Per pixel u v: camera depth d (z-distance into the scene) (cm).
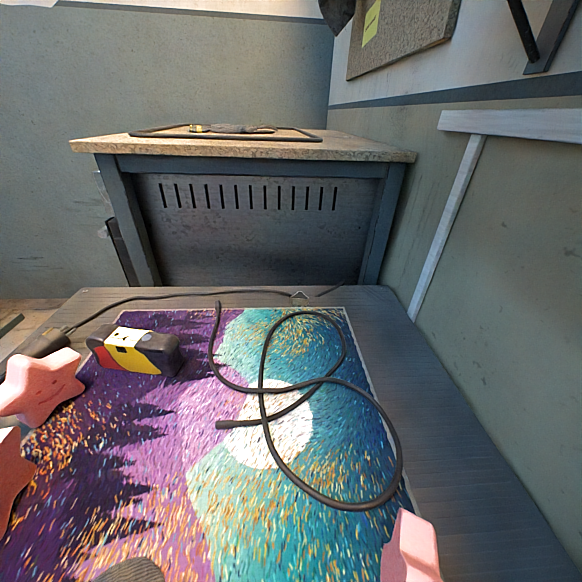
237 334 43.5
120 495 24.9
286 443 29.4
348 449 29.1
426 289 45.1
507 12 29.7
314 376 37.1
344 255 64.1
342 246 62.7
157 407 32.4
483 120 30.9
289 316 47.2
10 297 172.7
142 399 33.2
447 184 40.1
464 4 36.3
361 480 26.7
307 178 53.5
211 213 56.2
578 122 21.3
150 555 21.7
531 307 27.1
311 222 58.8
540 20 26.0
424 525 19.5
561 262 24.3
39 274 164.8
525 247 27.7
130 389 34.3
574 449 23.3
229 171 47.1
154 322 45.3
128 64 112.5
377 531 23.5
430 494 26.0
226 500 24.9
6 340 154.1
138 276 57.4
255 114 125.6
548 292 25.4
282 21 108.3
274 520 23.8
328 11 73.8
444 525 24.1
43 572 20.7
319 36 111.6
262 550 22.1
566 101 23.8
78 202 142.4
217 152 44.1
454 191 37.0
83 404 32.4
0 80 112.6
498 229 31.1
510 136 27.6
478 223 34.1
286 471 26.5
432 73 43.7
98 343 33.8
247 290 52.7
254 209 56.3
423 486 26.5
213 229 58.2
